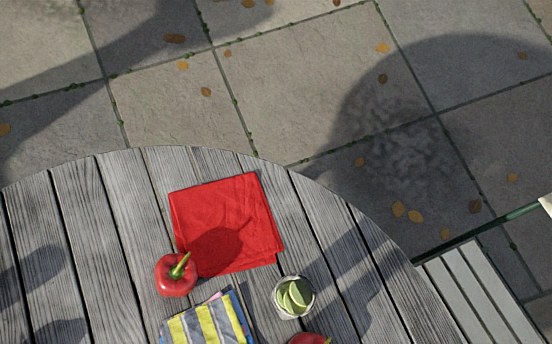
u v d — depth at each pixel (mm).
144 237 908
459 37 1986
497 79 1926
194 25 1937
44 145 1723
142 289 876
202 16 1954
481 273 1185
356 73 1904
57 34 1881
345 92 1871
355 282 902
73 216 915
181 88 1835
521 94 1908
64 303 861
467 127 1847
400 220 1704
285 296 746
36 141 1727
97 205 924
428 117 1855
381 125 1830
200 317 852
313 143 1788
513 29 2010
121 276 881
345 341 865
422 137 1822
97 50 1871
